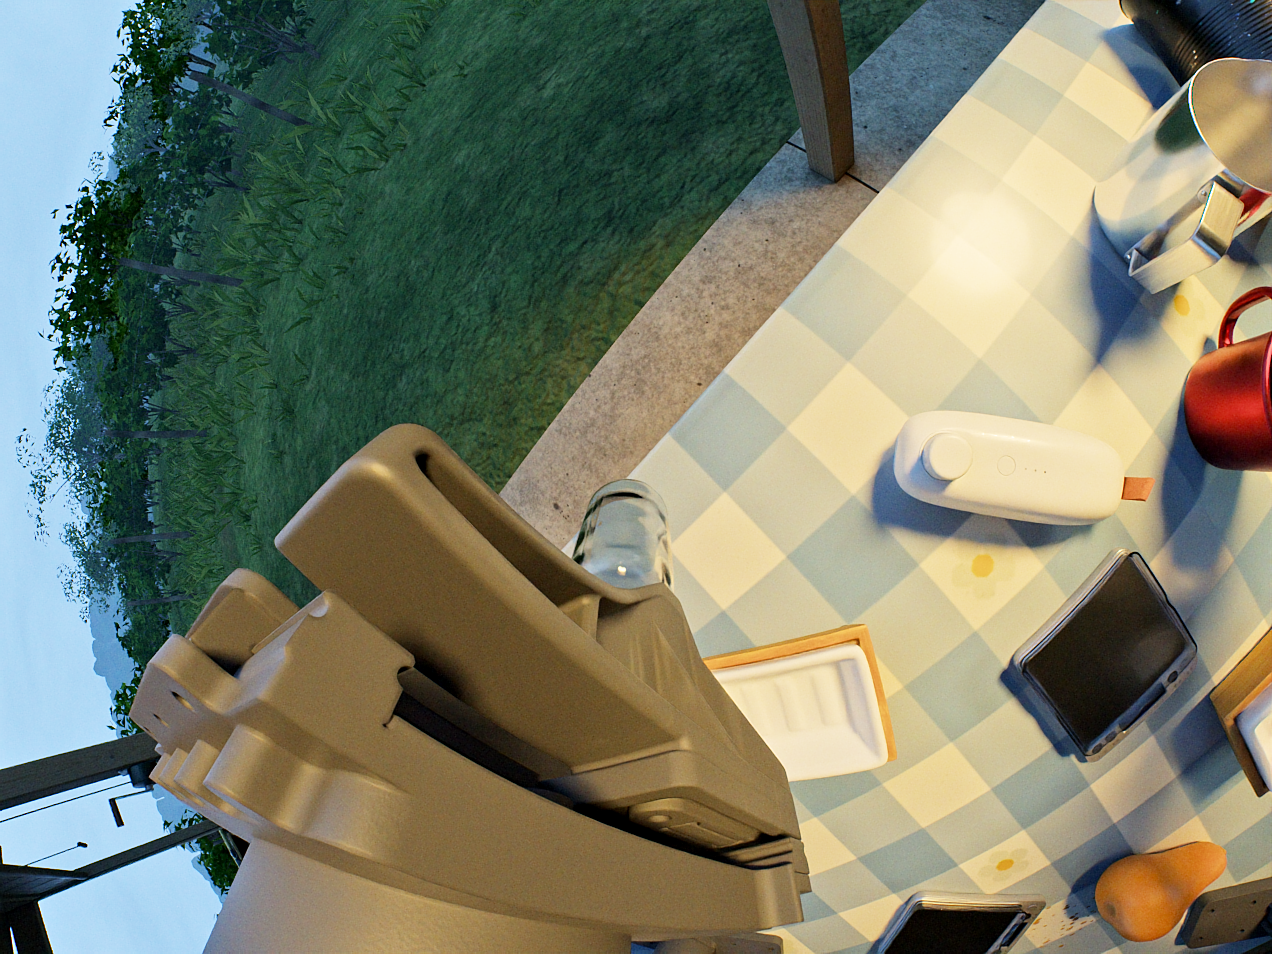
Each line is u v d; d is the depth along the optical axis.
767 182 0.960
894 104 0.775
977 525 0.209
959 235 0.206
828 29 0.451
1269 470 0.074
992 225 0.194
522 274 1.387
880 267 0.233
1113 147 0.134
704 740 0.052
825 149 0.768
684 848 0.065
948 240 0.210
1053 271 0.176
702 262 1.055
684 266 1.079
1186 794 0.097
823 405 0.255
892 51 0.746
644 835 0.060
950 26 0.642
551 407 1.288
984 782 0.190
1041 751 0.172
